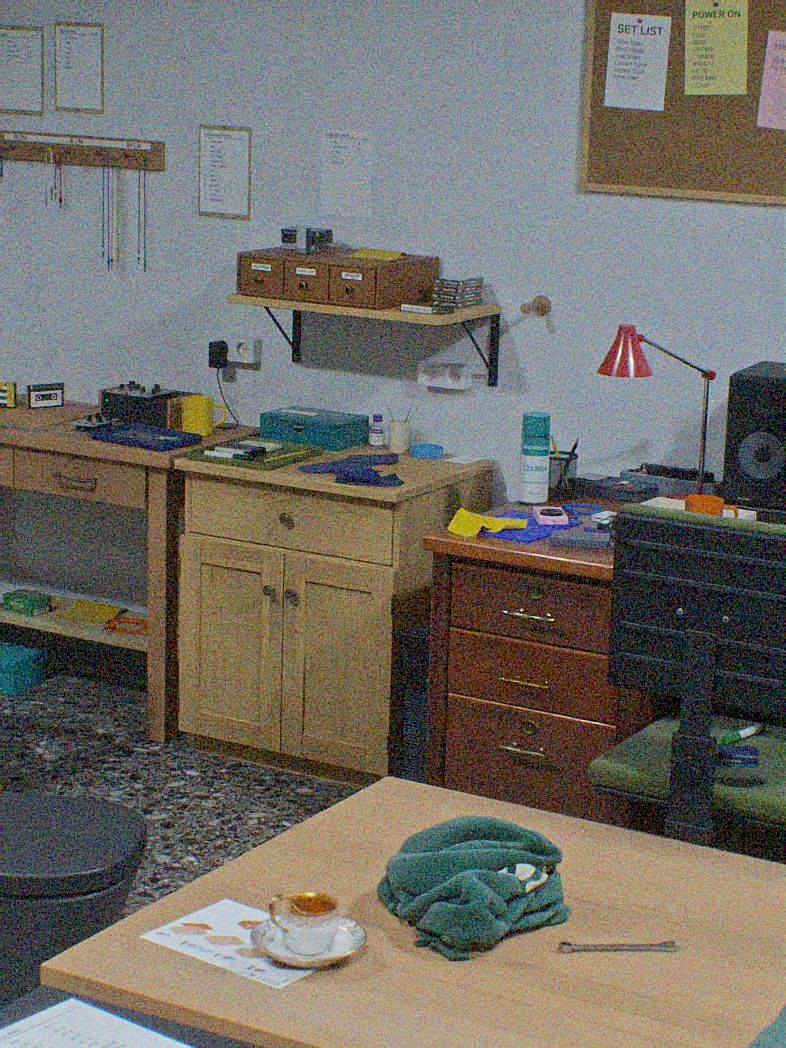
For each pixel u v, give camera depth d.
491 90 5.336
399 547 5.148
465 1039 2.327
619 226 5.233
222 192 5.769
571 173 5.270
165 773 5.423
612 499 5.088
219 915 2.623
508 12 5.278
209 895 2.682
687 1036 2.350
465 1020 2.371
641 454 5.309
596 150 5.216
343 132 5.561
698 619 4.133
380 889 2.657
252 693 5.418
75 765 5.460
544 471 4.996
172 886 4.732
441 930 2.530
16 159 6.095
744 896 2.730
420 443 5.611
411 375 5.589
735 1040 2.345
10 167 6.110
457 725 4.769
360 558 5.202
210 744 5.566
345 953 2.471
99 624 5.963
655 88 5.113
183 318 5.910
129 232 5.948
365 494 5.126
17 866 3.535
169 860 4.874
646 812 4.672
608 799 4.615
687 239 5.153
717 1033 2.359
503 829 2.635
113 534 6.159
